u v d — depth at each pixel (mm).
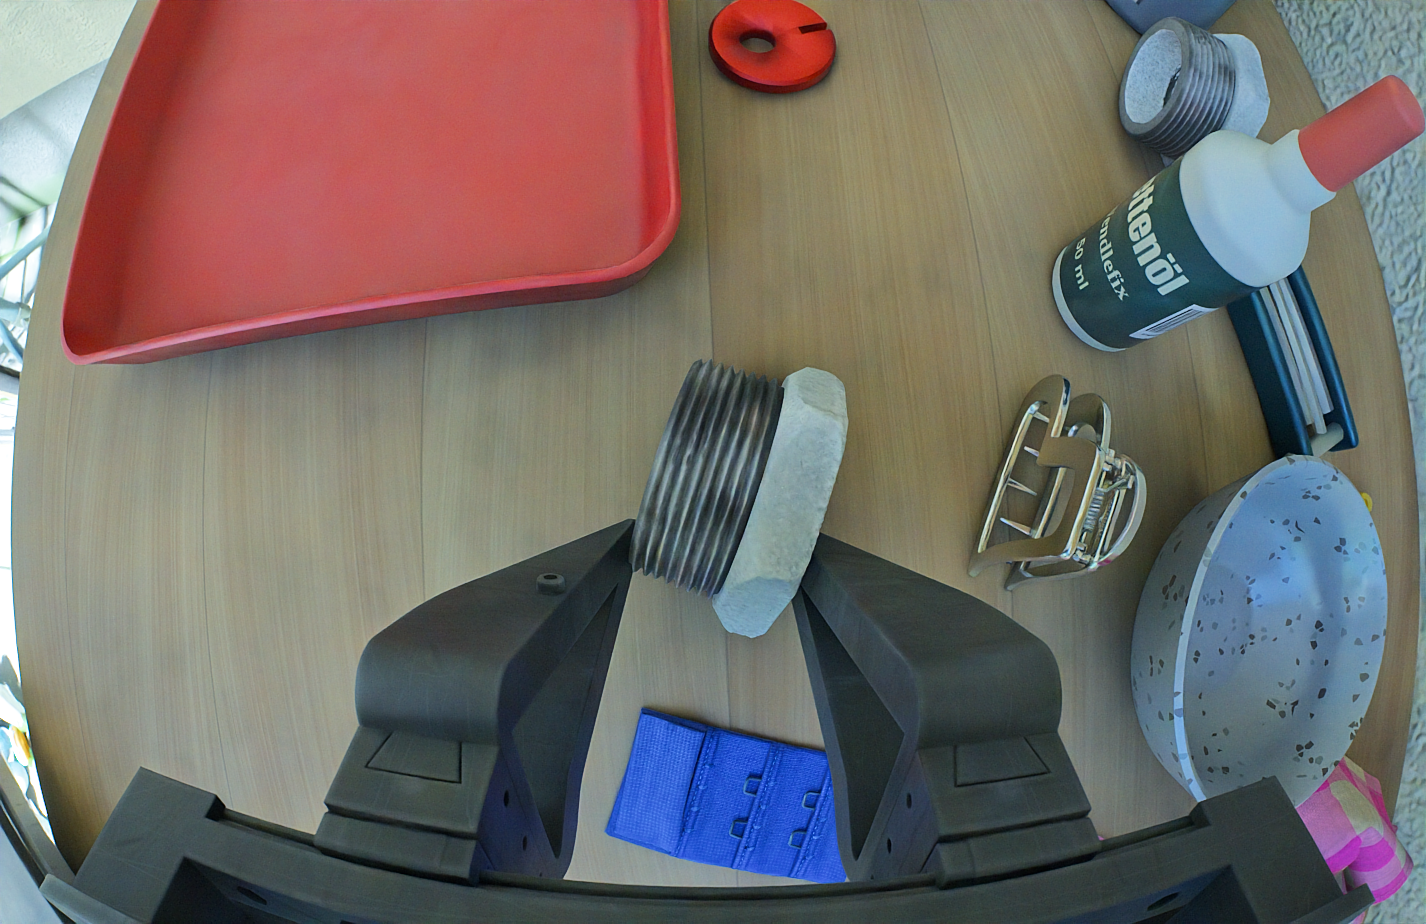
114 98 172
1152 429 168
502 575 99
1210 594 155
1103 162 180
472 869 54
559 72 172
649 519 115
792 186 173
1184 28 137
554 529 158
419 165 167
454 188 166
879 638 81
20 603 144
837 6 183
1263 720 140
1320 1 190
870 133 176
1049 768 63
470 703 67
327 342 162
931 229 173
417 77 171
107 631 146
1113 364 170
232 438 157
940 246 172
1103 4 192
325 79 171
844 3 184
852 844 91
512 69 172
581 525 158
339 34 173
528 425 161
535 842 78
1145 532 164
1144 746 155
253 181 165
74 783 136
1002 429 166
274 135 167
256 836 51
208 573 151
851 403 165
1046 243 174
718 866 147
